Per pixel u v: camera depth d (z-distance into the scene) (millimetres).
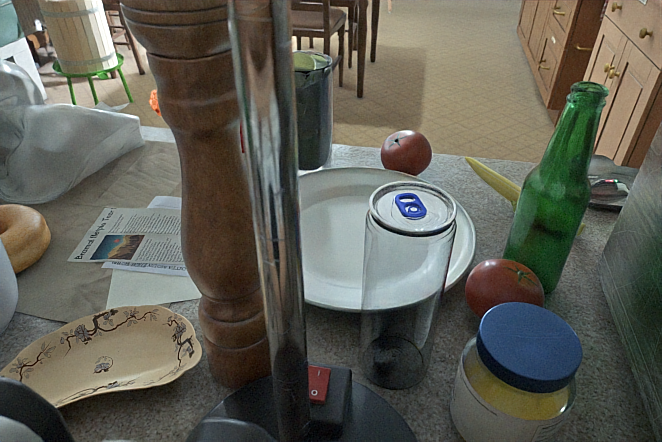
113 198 581
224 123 253
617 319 402
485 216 556
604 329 423
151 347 400
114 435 345
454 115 2747
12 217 485
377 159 659
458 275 443
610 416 358
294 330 205
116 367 384
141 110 2789
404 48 3699
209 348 358
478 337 302
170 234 523
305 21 2580
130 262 487
